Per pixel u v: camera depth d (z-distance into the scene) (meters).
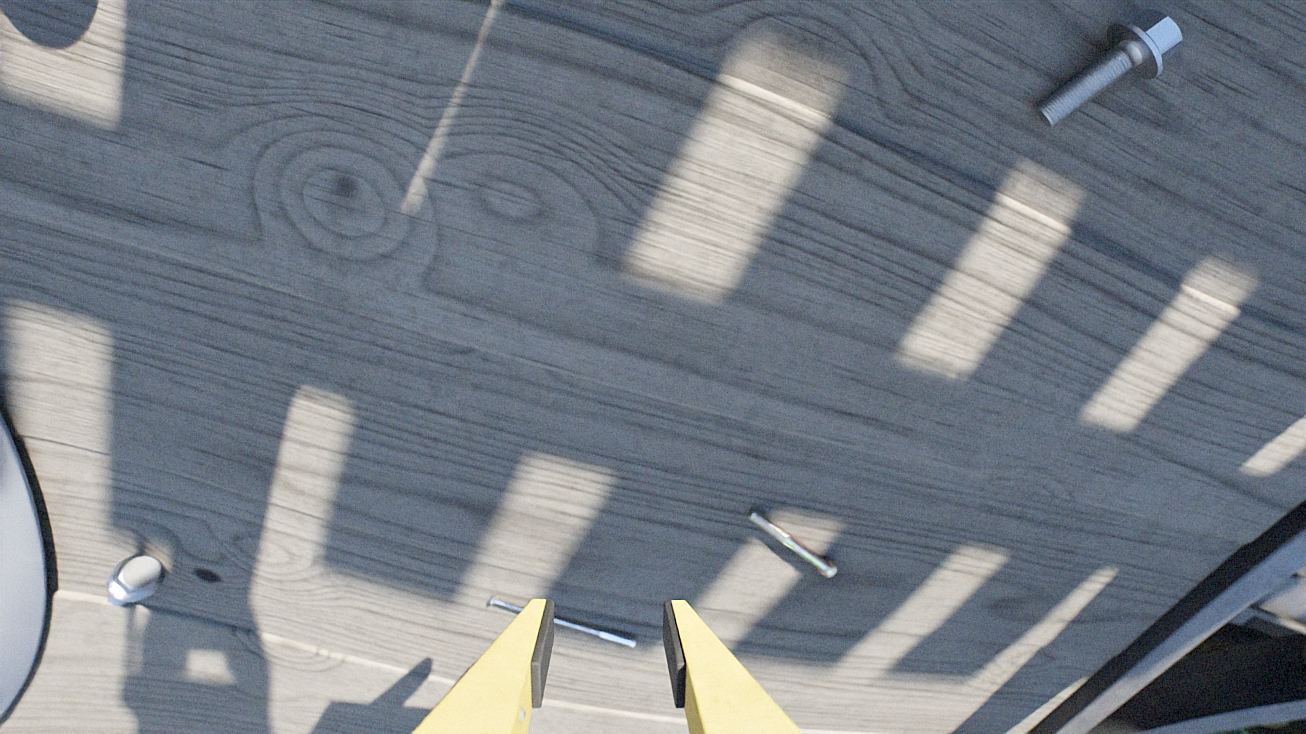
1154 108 0.216
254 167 0.209
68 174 0.205
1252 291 0.258
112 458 0.272
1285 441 0.301
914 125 0.218
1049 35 0.203
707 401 0.265
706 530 0.302
